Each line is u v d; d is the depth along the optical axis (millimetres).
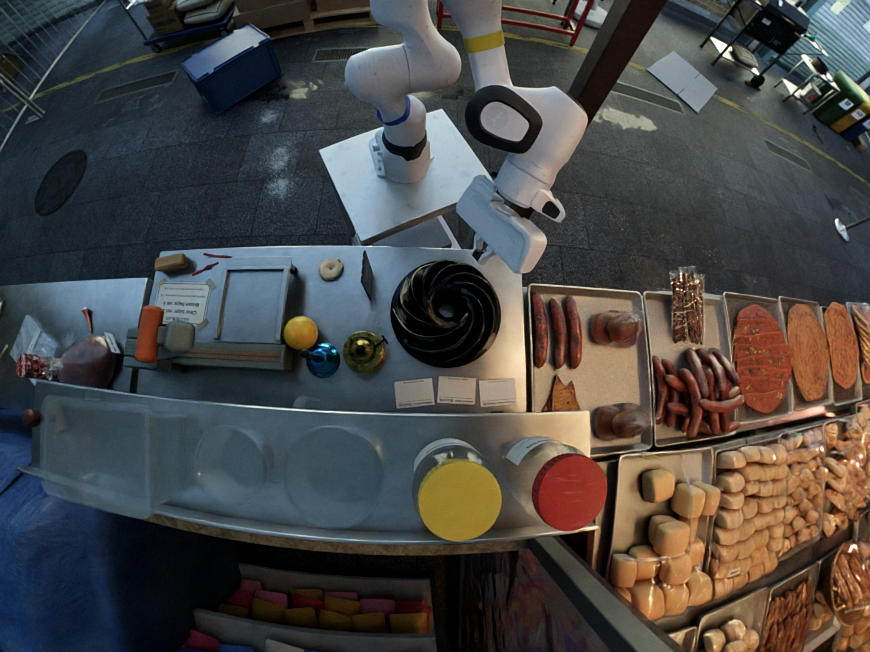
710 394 852
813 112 2707
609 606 280
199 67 1486
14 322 711
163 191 1628
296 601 1127
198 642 758
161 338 382
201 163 1685
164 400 387
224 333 627
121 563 587
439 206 878
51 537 447
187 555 880
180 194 1632
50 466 338
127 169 1642
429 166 903
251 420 396
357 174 879
